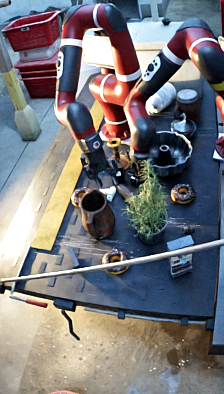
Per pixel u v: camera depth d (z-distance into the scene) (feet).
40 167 5.608
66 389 4.876
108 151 5.372
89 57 4.714
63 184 4.982
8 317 6.073
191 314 3.276
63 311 3.660
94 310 3.619
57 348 5.492
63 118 3.627
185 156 4.896
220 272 3.560
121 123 5.310
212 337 3.241
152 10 13.471
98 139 3.597
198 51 2.688
